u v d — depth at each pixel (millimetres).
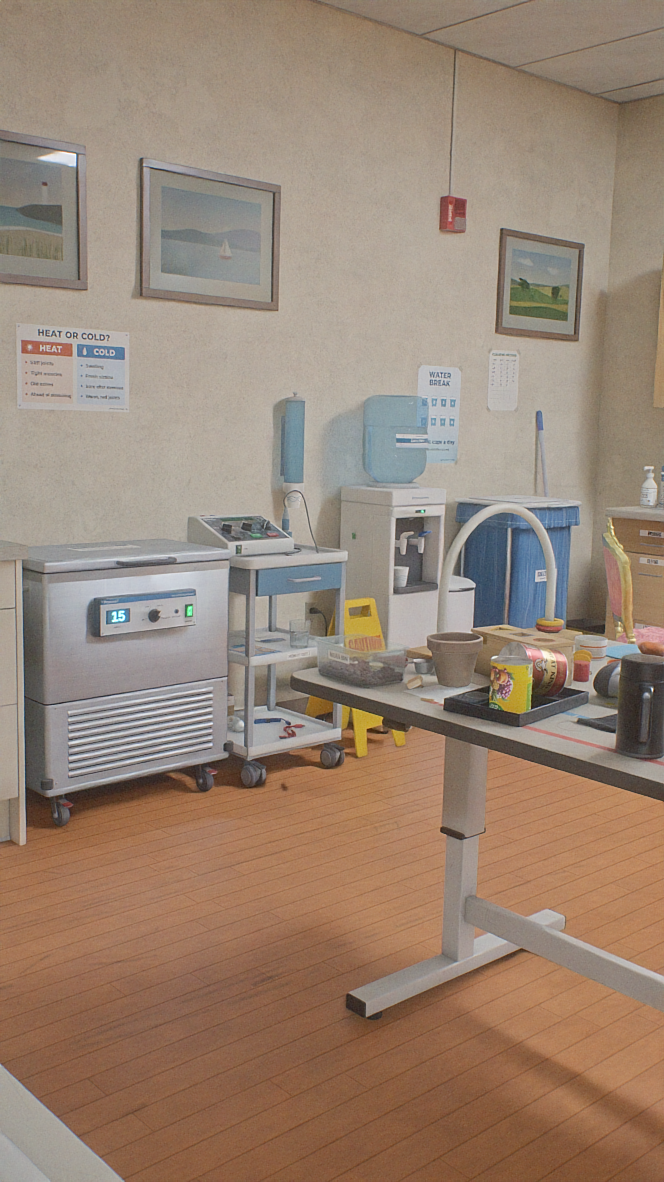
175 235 4194
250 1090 2239
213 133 4258
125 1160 2023
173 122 4141
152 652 3716
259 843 3515
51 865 3308
